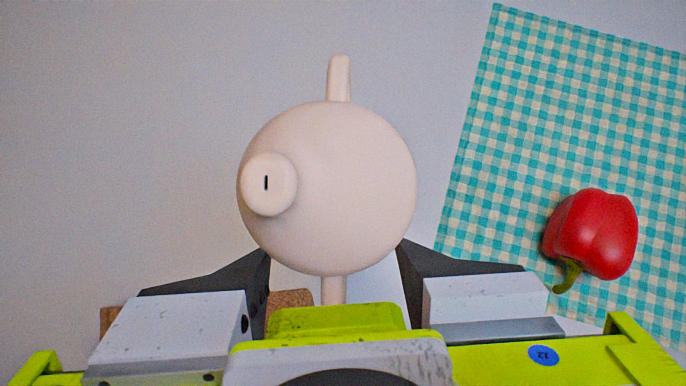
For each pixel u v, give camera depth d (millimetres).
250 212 151
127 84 469
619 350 123
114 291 426
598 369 119
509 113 474
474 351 127
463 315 136
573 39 495
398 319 110
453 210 451
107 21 483
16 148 451
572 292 437
